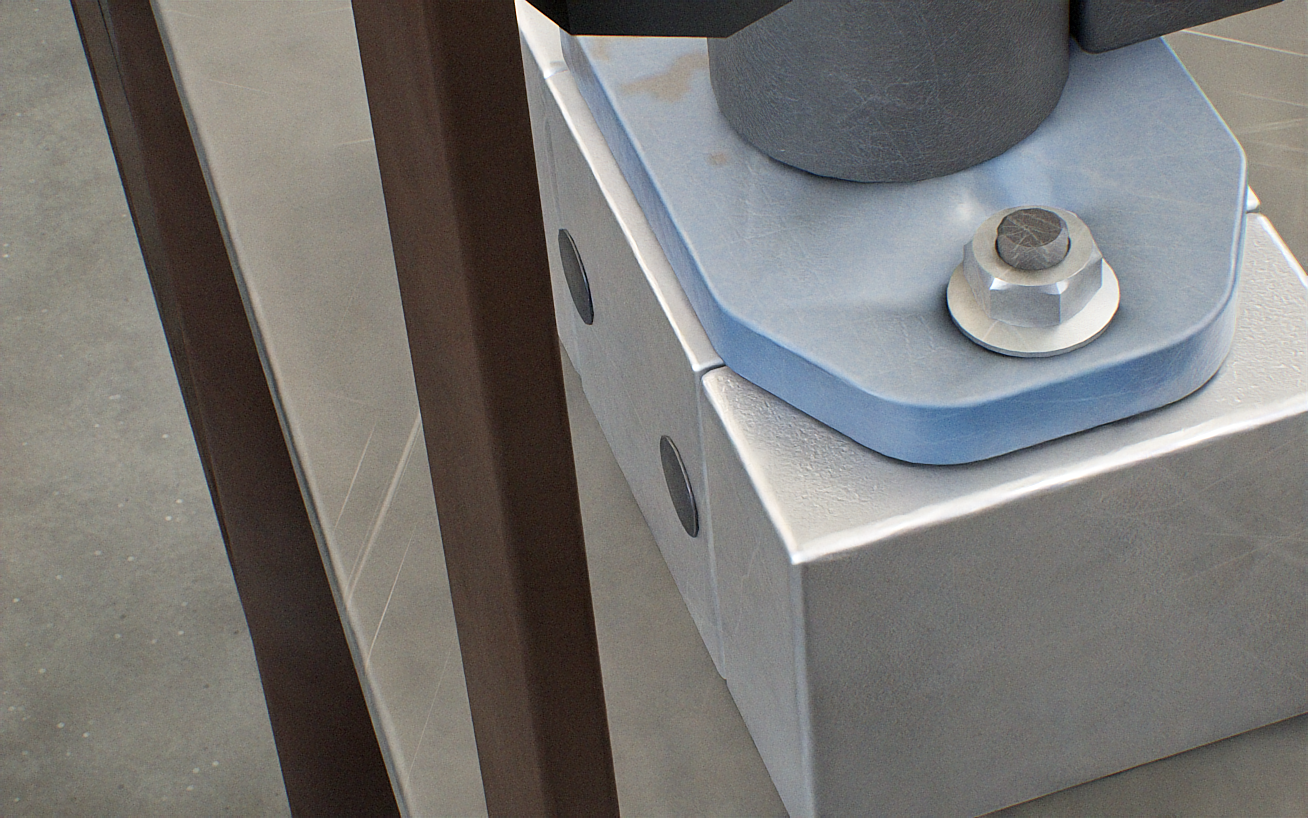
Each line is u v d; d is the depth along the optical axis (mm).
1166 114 440
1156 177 432
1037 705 440
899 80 423
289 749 1106
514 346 267
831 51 422
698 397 435
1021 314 412
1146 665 442
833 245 429
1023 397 411
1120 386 415
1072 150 437
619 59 454
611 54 455
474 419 280
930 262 425
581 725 297
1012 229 412
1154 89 443
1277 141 532
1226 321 420
